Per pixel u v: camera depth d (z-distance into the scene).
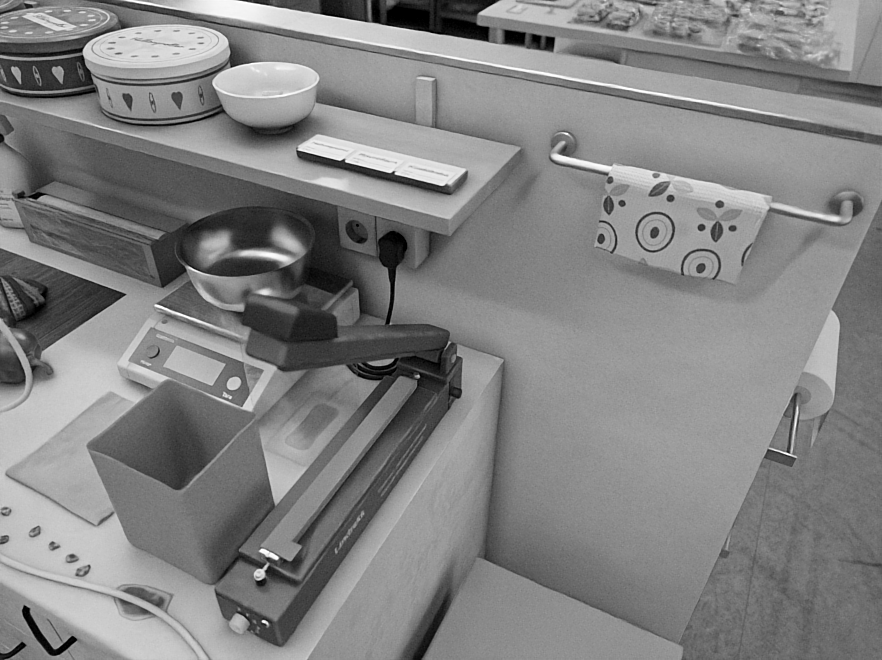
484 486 1.247
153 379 1.001
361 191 0.771
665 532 1.166
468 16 5.386
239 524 0.796
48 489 0.877
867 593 1.797
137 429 0.787
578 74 0.820
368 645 0.904
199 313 1.034
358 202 0.771
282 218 1.097
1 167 1.300
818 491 2.053
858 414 2.309
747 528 1.946
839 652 1.673
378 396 0.926
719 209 0.755
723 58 2.353
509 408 1.167
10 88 0.965
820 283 0.816
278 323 0.590
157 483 0.693
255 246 1.126
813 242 0.793
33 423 0.976
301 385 1.049
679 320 0.928
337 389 1.044
